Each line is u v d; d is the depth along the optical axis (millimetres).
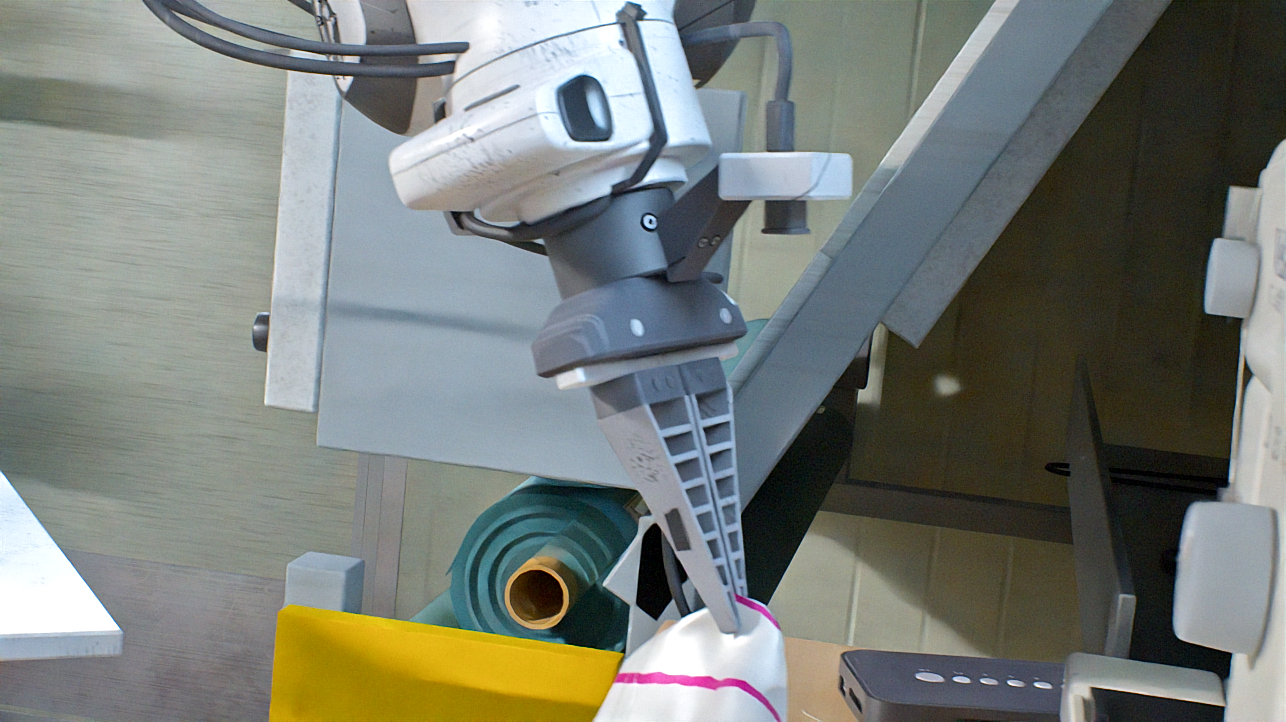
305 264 1250
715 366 768
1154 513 2097
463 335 1237
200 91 2825
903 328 1370
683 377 746
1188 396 2608
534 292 1226
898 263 1206
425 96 799
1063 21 1173
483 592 1408
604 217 727
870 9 2626
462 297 1234
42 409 2922
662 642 749
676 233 728
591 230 728
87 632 907
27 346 2915
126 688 2943
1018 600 2676
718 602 734
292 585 1299
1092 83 1330
